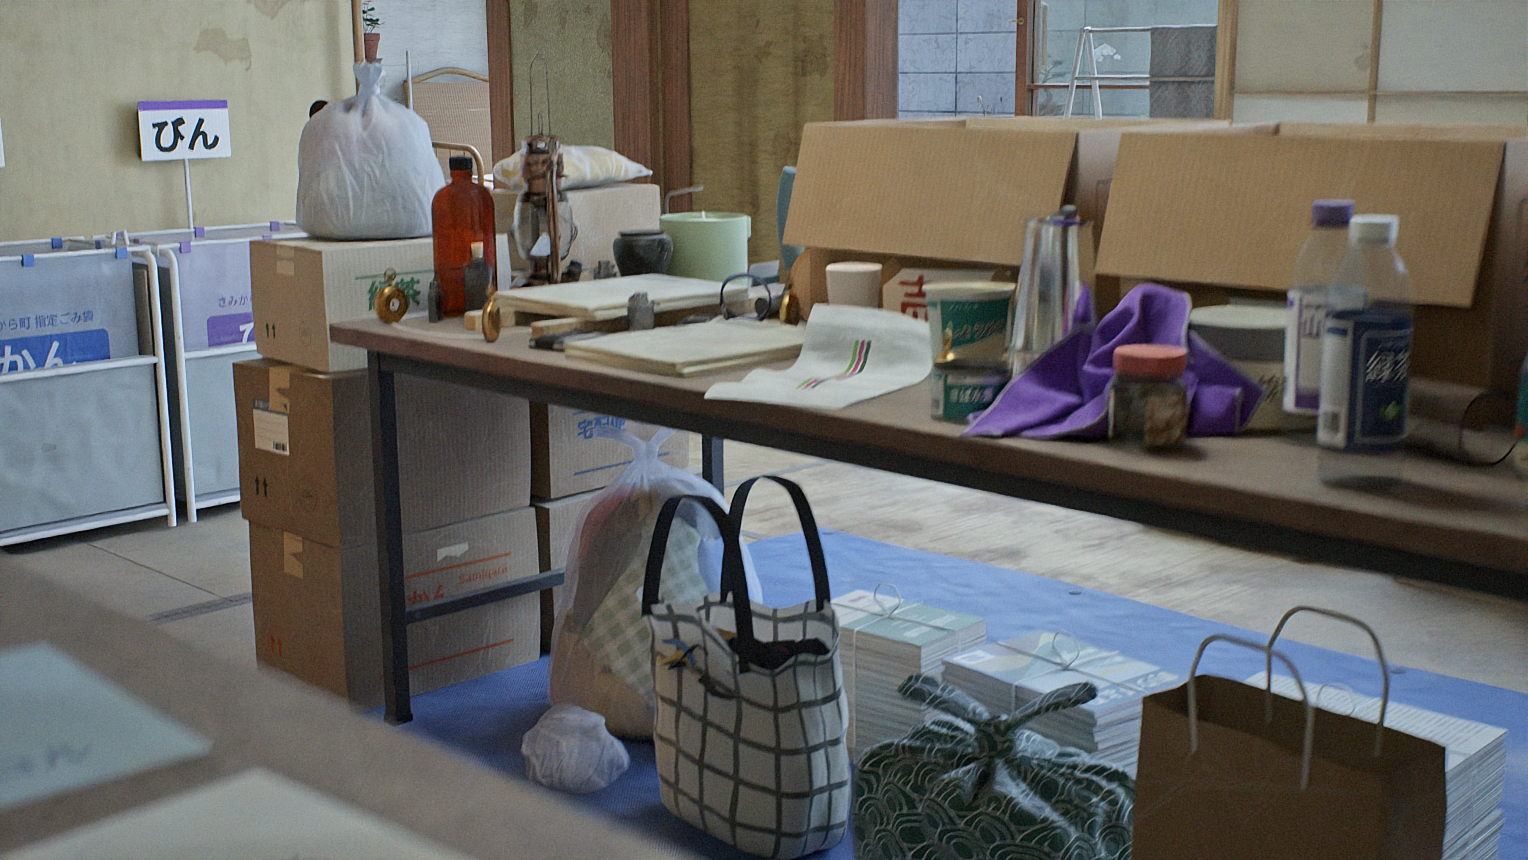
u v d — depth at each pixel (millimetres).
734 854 2103
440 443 2608
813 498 3800
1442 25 3357
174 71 3883
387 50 7532
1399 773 1507
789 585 3162
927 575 3218
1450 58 3355
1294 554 1486
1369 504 1407
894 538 3480
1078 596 3090
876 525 3578
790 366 2056
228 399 3659
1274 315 1719
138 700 535
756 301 2438
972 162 2036
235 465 3690
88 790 470
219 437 3657
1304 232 1743
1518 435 1484
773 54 4519
